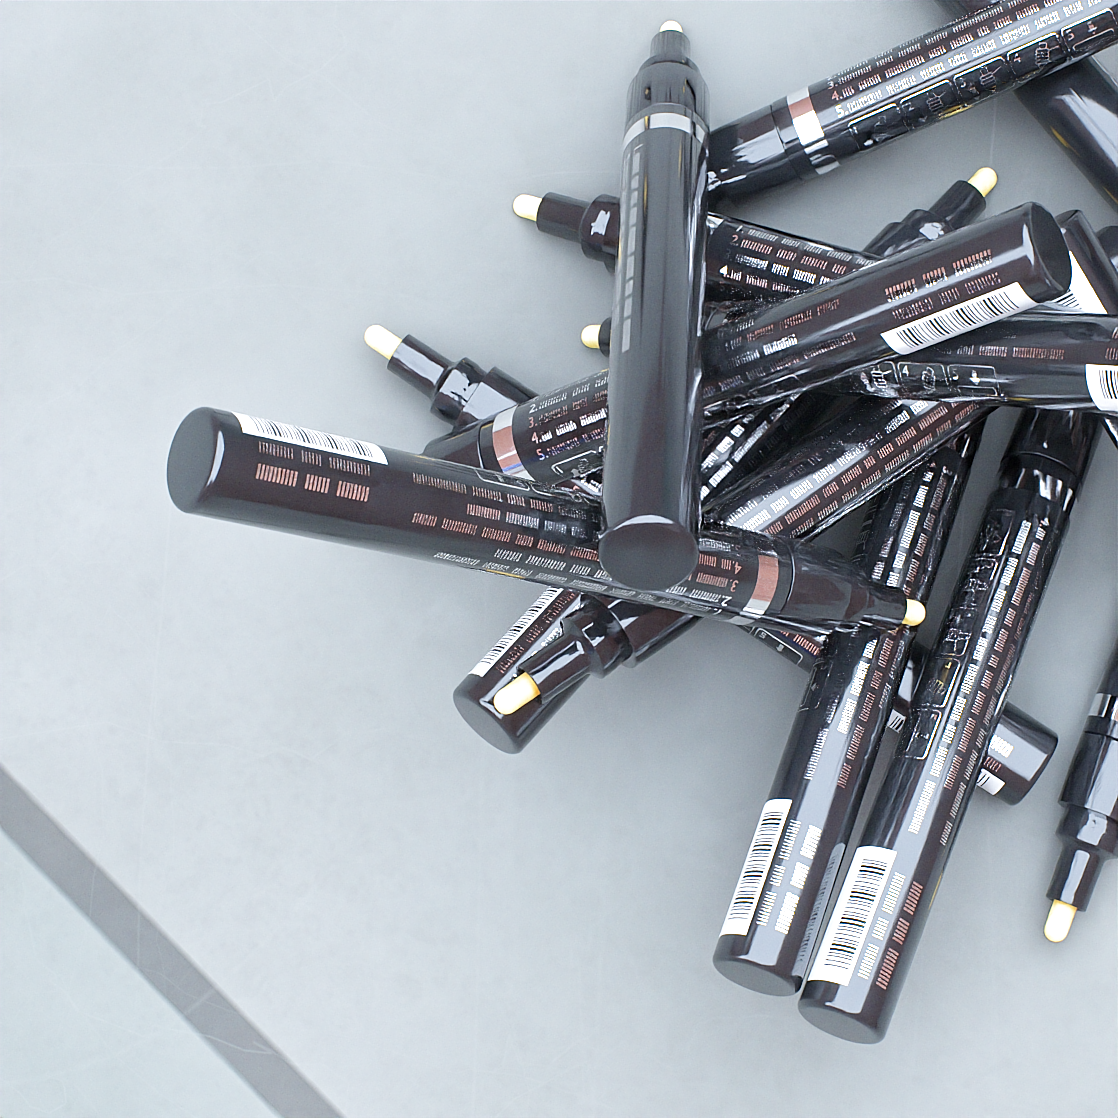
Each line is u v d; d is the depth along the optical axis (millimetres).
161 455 502
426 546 409
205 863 493
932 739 466
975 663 472
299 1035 489
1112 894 495
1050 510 484
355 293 507
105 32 512
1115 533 504
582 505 424
